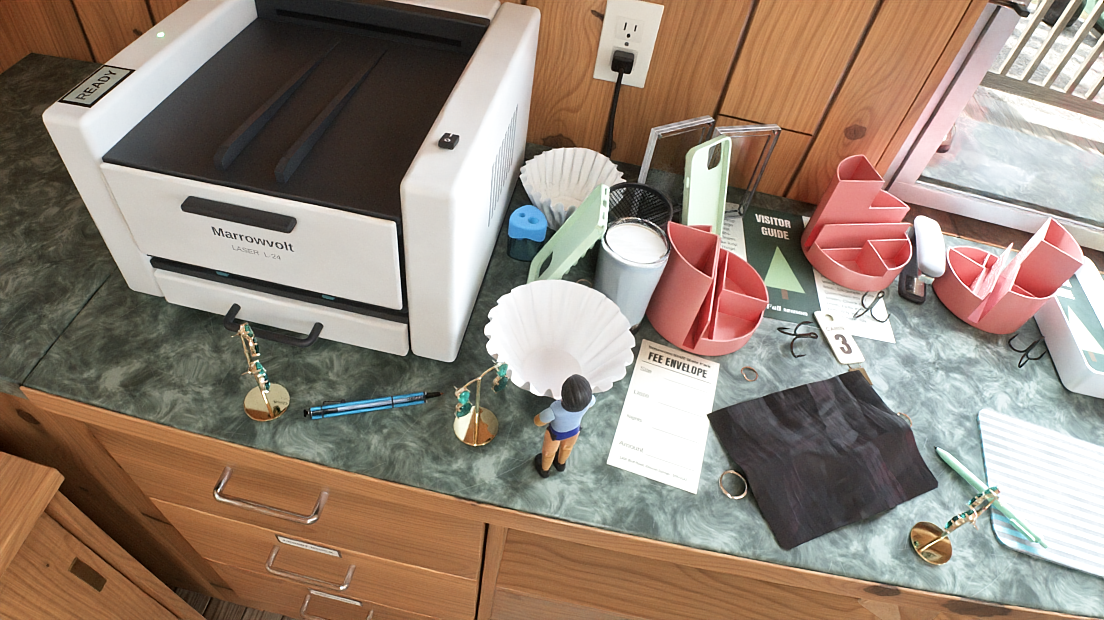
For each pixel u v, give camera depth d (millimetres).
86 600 836
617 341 636
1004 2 709
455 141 506
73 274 669
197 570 1126
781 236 860
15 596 696
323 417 595
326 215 504
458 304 585
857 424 660
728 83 811
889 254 838
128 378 595
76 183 536
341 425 594
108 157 511
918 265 785
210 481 696
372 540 737
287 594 1040
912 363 737
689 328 677
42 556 736
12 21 904
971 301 774
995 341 780
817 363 718
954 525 523
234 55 636
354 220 503
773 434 641
